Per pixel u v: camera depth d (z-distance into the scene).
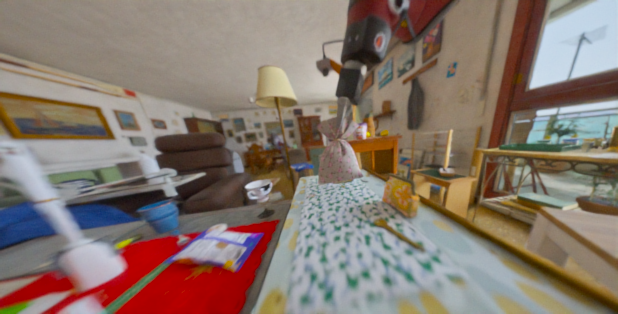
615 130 0.612
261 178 3.569
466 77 1.381
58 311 0.249
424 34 0.293
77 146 2.147
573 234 0.239
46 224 0.566
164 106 3.531
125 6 1.327
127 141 2.738
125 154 2.685
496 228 1.073
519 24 0.999
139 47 1.834
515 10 1.016
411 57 2.016
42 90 1.917
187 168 1.206
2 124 1.634
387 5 0.238
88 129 2.269
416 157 2.115
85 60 1.955
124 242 0.415
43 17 1.341
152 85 2.834
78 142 2.161
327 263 0.195
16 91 1.742
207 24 1.612
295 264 0.199
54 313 0.246
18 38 1.522
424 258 0.188
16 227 0.517
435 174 1.192
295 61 2.542
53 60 1.890
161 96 3.395
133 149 2.814
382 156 2.745
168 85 2.904
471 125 1.392
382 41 0.240
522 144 0.931
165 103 3.566
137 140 2.888
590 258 0.215
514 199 0.947
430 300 0.142
